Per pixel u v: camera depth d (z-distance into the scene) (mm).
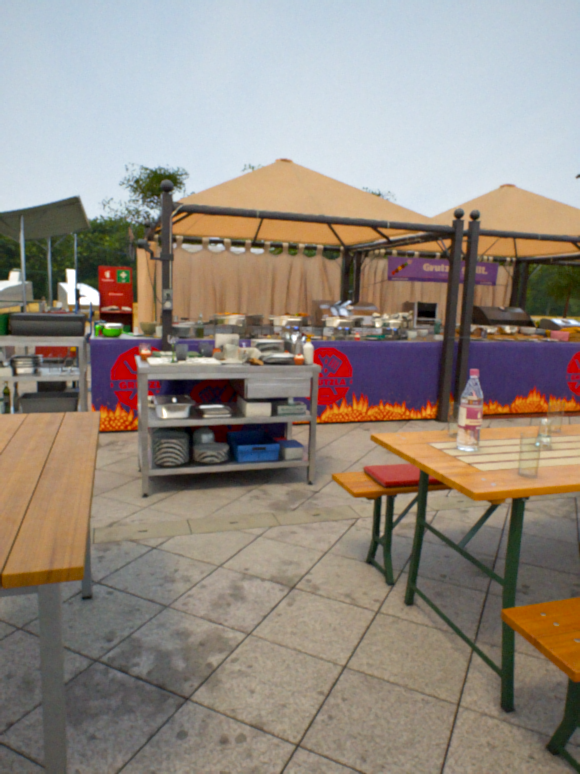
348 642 2126
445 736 1682
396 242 7002
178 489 3708
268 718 1728
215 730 1673
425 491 2268
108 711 1734
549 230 6285
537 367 6575
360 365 5754
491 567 2769
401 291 9018
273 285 8409
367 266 8766
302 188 5857
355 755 1600
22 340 4825
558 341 6768
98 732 1651
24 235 11180
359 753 1607
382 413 5926
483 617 2328
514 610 1523
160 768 1533
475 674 1968
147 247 4840
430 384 6048
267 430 4361
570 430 2431
